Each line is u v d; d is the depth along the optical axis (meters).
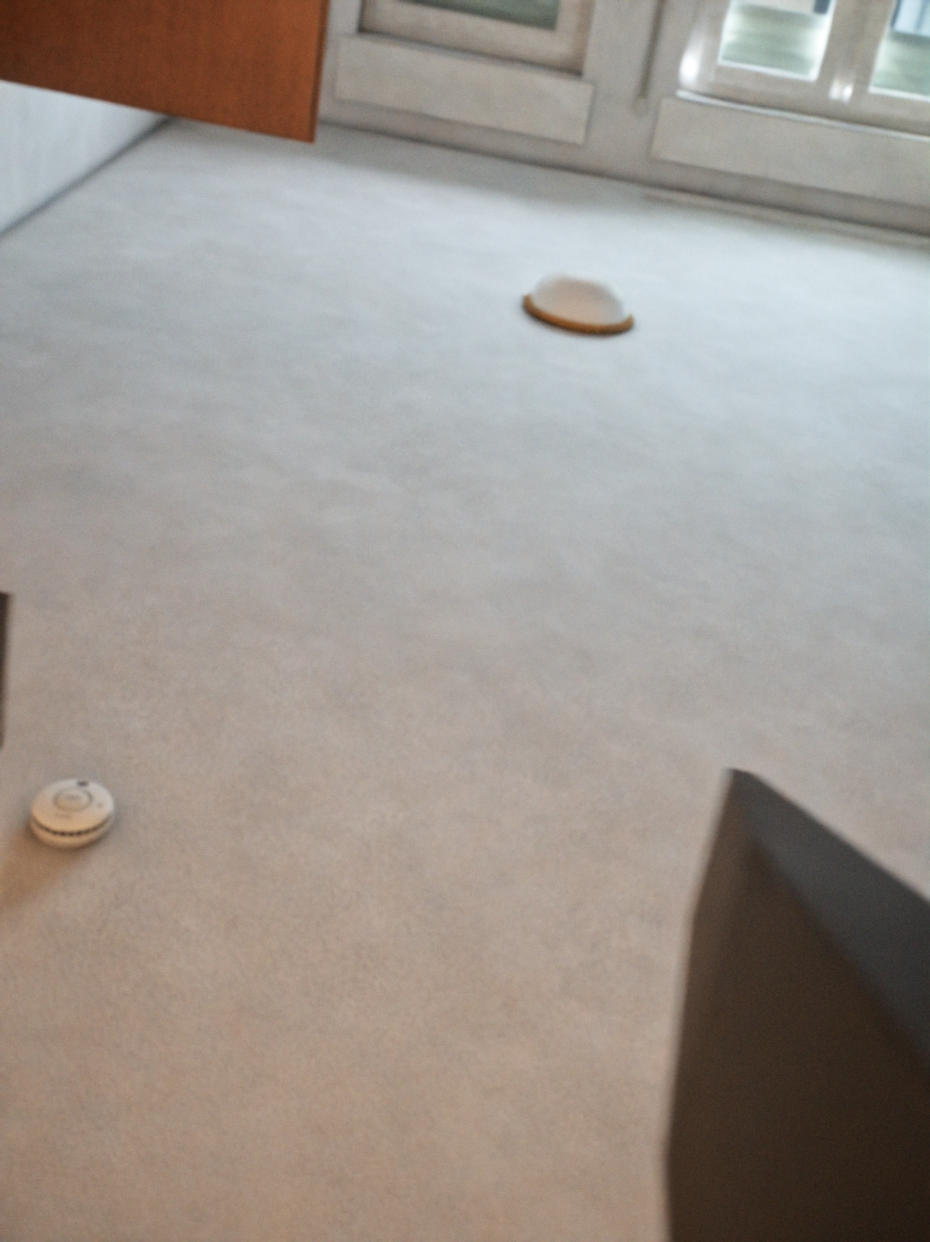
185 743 2.254
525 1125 1.729
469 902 2.044
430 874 2.081
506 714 2.465
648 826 2.261
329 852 2.088
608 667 2.652
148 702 2.332
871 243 5.771
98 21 3.564
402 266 4.537
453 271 4.579
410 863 2.095
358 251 4.596
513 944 1.986
